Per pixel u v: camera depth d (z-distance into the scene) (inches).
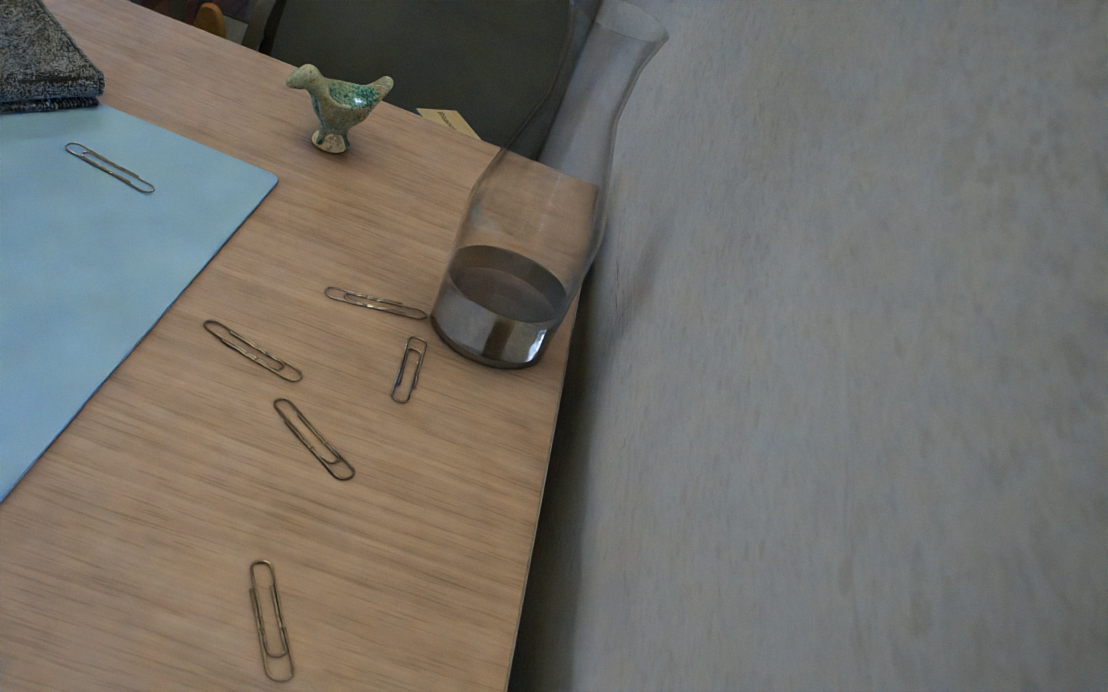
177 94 37.33
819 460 15.65
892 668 11.98
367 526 25.43
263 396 27.52
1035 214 12.30
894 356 14.48
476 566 25.68
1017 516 10.74
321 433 27.24
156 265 29.75
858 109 19.00
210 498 24.43
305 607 23.09
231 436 26.09
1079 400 10.42
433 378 30.47
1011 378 11.66
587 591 25.68
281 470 25.82
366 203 36.26
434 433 28.73
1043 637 9.78
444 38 77.94
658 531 21.91
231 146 36.01
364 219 35.47
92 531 22.67
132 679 20.48
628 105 46.26
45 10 35.83
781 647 14.79
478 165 41.12
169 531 23.35
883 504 13.41
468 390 30.61
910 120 16.63
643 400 26.68
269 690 21.31
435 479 27.42
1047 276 11.65
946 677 10.97
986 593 10.81
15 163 31.00
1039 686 9.61
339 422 27.78
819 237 18.72
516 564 26.18
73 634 20.76
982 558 11.07
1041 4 13.84
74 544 22.28
